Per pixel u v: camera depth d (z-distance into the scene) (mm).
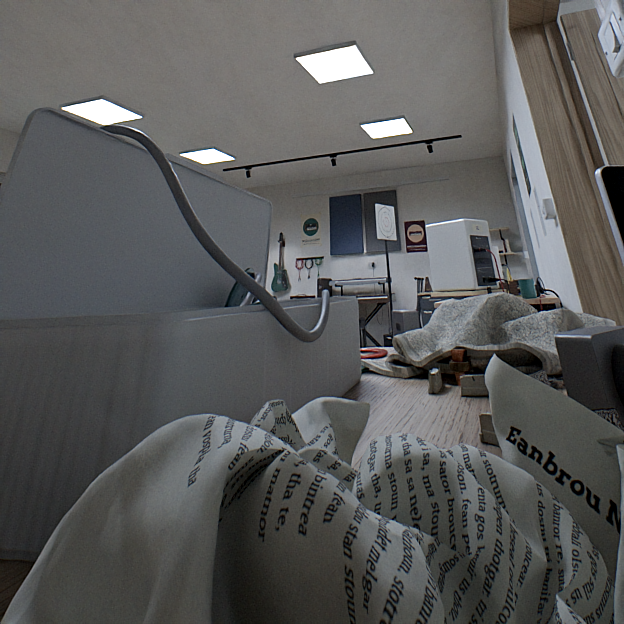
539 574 101
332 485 81
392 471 113
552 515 112
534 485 117
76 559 83
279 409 134
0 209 209
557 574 102
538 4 2164
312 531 75
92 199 266
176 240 339
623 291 1710
